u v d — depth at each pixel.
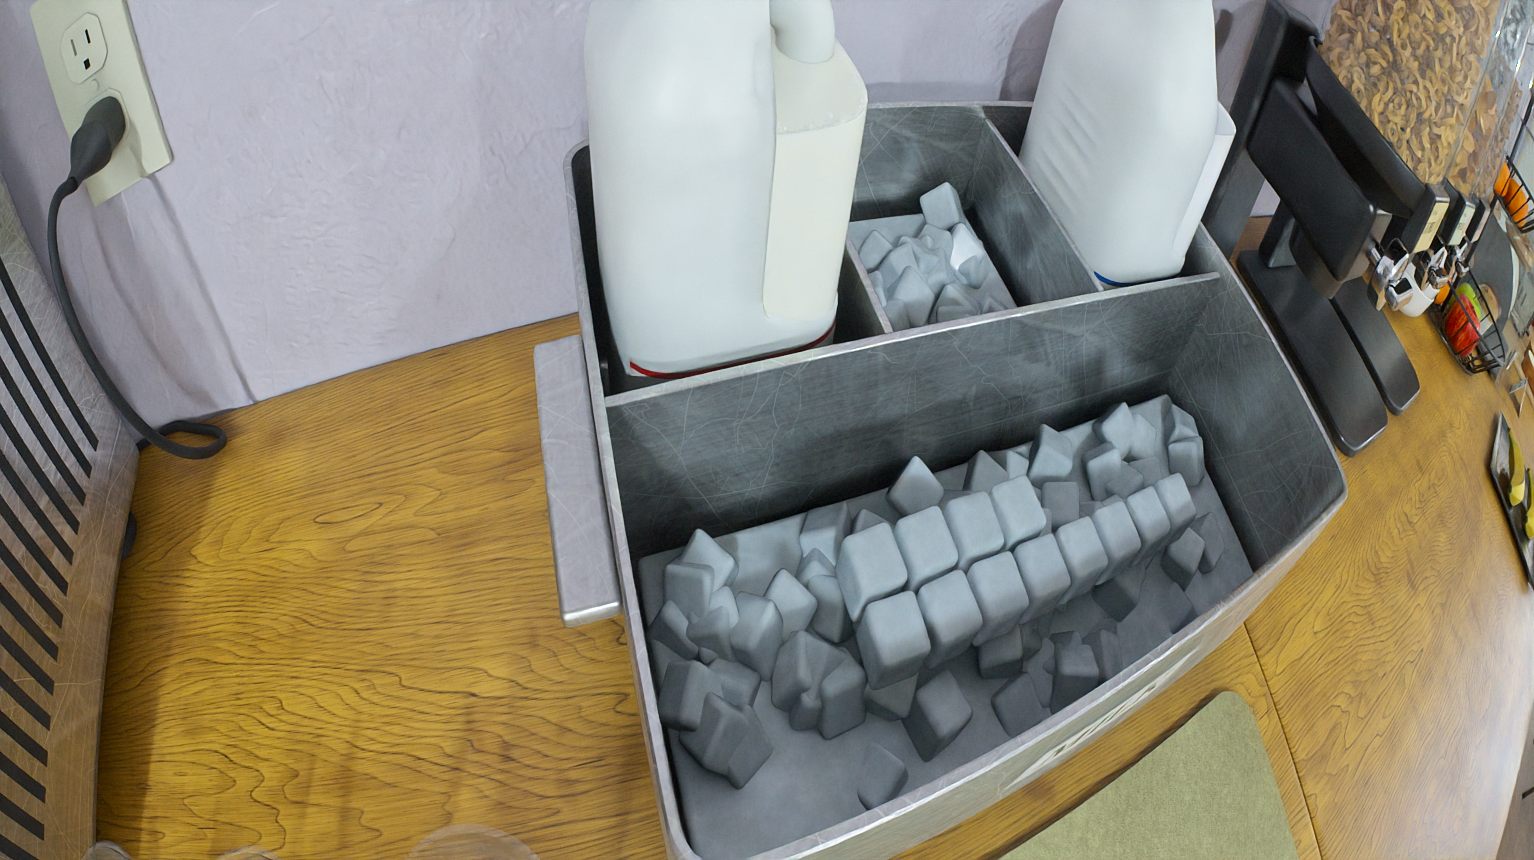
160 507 0.325
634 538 0.295
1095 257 0.306
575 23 0.304
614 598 0.216
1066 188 0.314
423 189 0.334
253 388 0.369
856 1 0.337
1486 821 0.205
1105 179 0.284
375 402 0.379
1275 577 0.238
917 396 0.290
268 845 0.242
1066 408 0.343
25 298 0.192
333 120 0.287
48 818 0.157
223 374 0.351
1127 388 0.355
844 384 0.269
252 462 0.350
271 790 0.256
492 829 0.266
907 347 0.265
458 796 0.272
